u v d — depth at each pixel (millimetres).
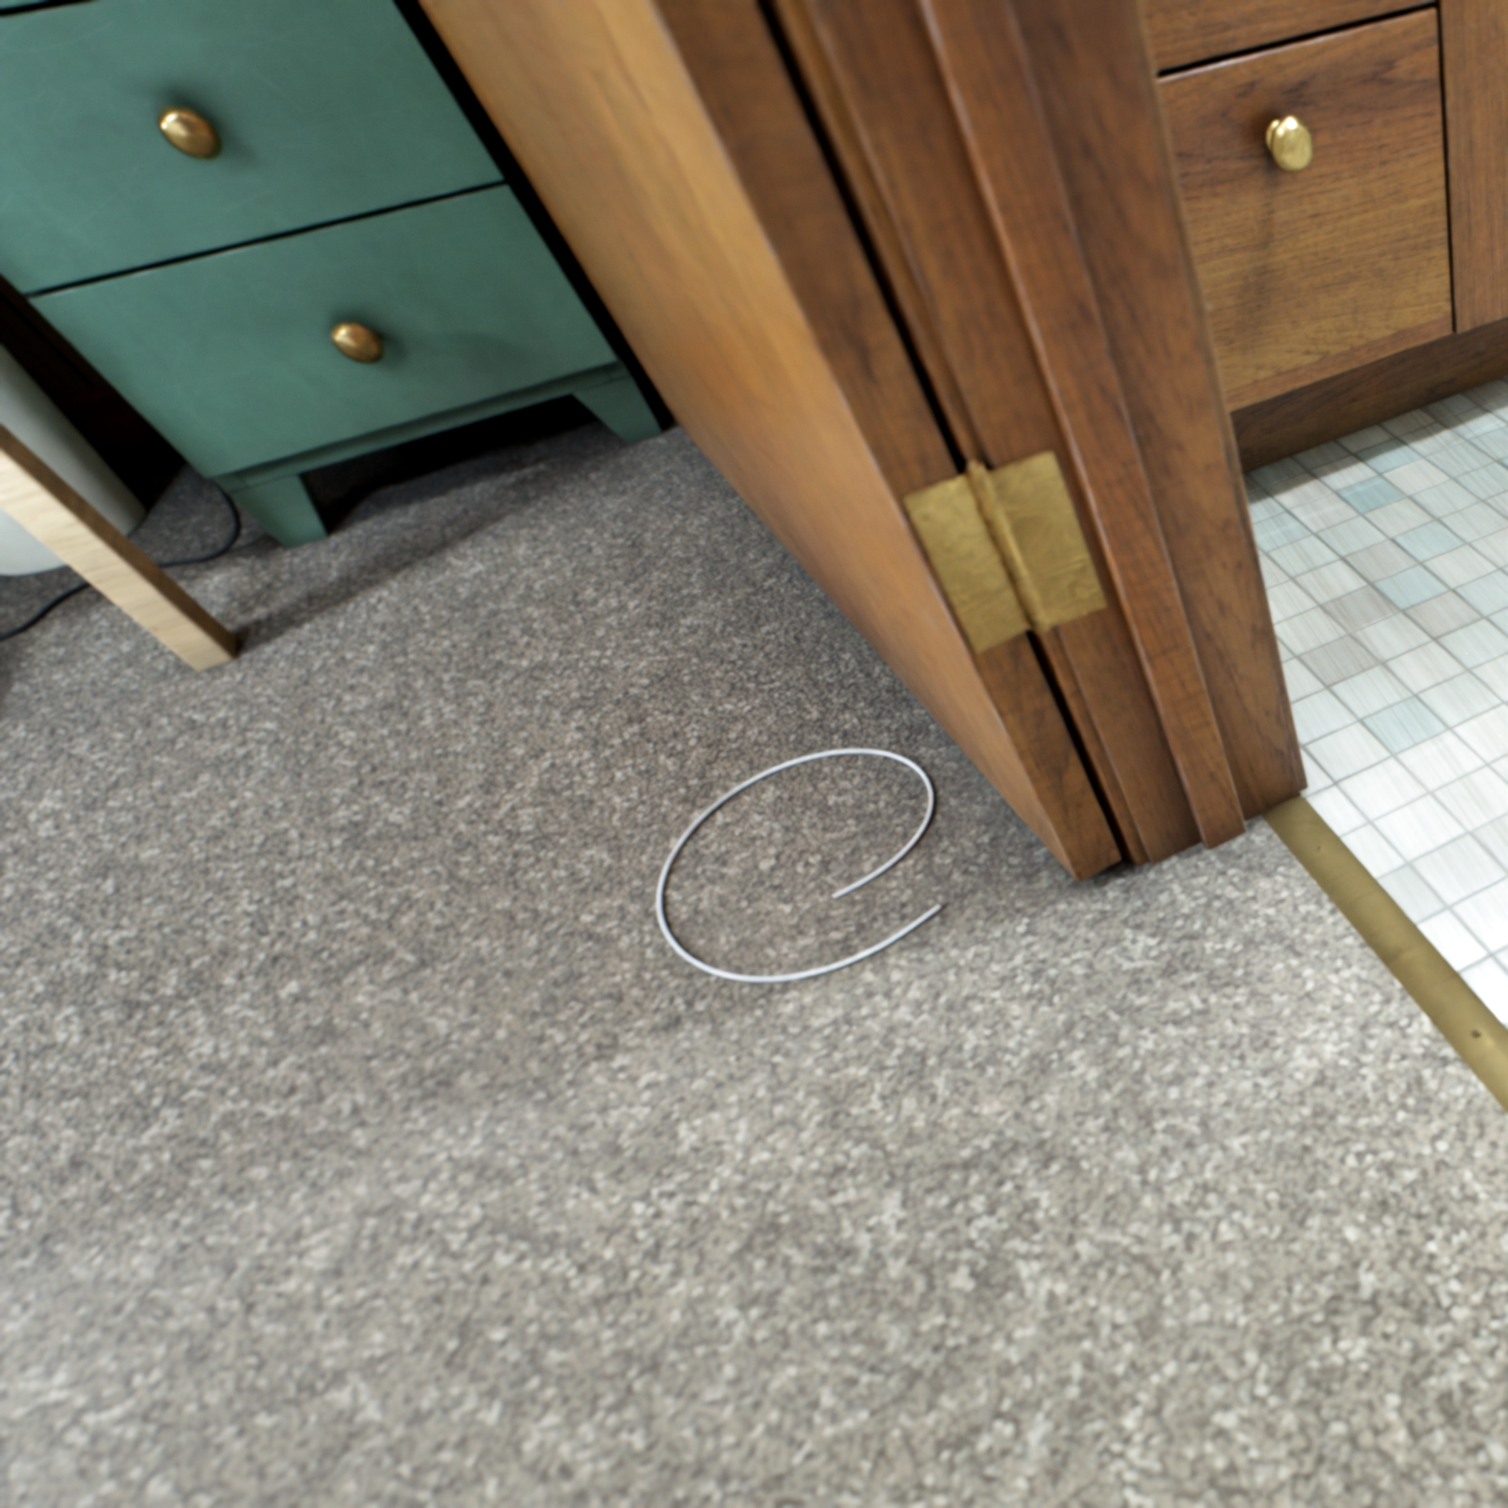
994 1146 648
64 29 826
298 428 1031
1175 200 515
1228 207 848
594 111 572
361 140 939
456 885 802
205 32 861
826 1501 535
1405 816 792
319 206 950
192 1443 569
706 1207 634
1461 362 1132
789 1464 546
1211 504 620
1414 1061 666
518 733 903
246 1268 627
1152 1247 604
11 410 1034
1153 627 639
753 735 885
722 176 438
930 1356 575
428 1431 566
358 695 946
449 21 820
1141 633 637
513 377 1089
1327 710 866
